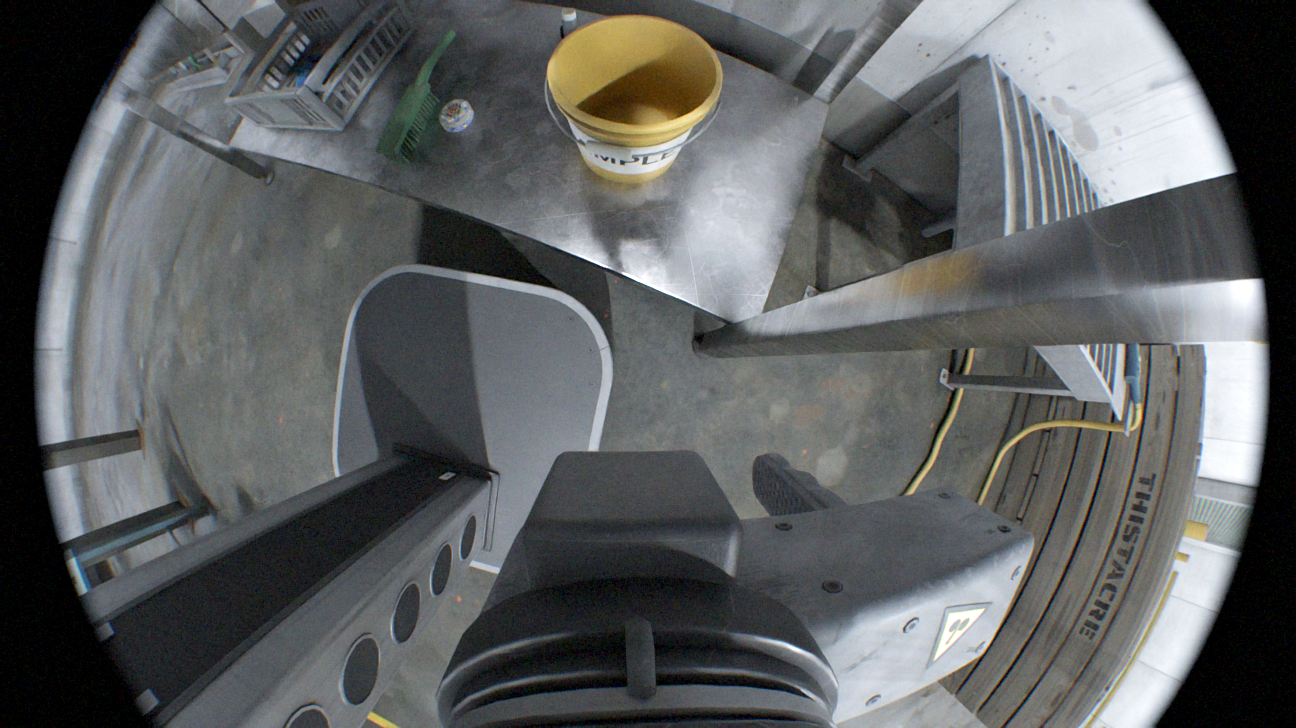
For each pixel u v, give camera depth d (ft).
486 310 1.663
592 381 1.713
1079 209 1.162
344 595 0.582
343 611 0.533
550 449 1.699
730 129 1.888
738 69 1.889
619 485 0.206
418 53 1.691
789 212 1.923
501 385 1.675
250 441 2.249
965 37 1.074
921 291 0.577
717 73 1.235
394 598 0.741
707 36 2.103
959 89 1.331
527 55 1.769
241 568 0.435
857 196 2.727
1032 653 1.539
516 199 1.790
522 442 1.687
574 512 0.172
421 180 1.734
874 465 2.767
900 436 2.788
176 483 2.032
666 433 2.605
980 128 1.163
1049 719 0.830
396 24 1.559
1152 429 1.175
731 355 2.005
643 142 1.361
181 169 1.896
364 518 0.934
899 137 2.067
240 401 2.231
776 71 2.207
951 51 1.239
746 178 1.898
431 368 1.641
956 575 0.180
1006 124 1.373
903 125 1.987
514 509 1.686
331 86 1.311
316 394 2.344
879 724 2.930
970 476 2.897
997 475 2.949
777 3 1.582
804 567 0.223
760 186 1.906
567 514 0.169
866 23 1.238
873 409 2.755
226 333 2.194
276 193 2.233
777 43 1.928
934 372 2.818
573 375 1.705
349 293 2.367
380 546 0.837
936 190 2.514
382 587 0.688
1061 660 1.170
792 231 2.672
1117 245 0.181
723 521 0.167
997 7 0.722
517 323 1.678
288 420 2.309
